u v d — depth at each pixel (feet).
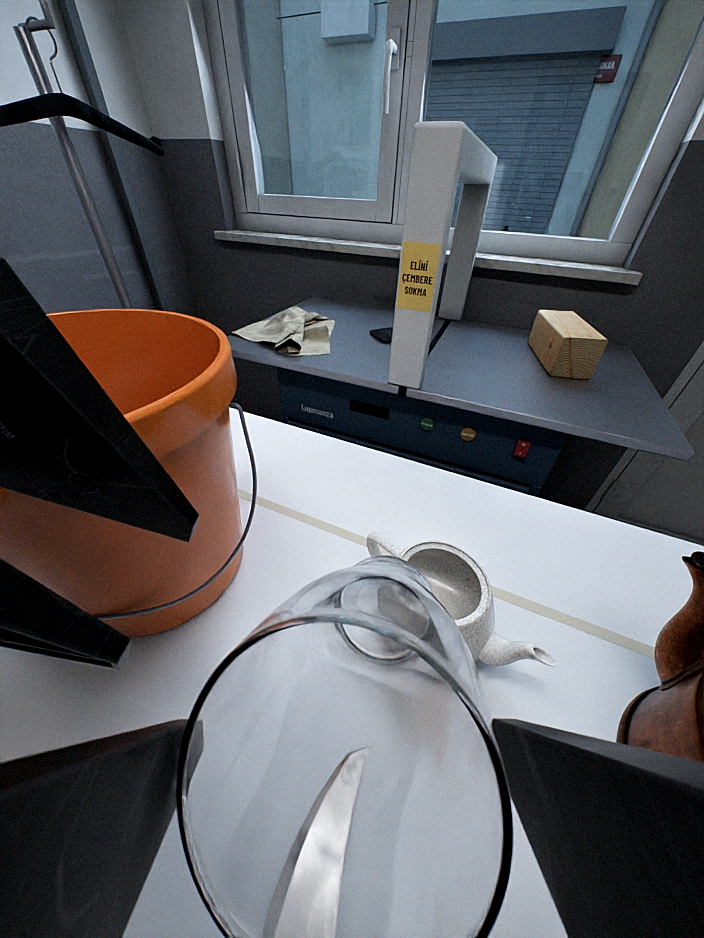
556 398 2.158
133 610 1.001
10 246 2.902
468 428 2.287
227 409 0.993
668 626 0.978
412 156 1.501
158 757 0.237
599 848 0.182
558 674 1.120
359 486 1.790
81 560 0.775
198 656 1.124
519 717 1.024
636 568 1.452
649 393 2.264
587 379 2.401
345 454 1.999
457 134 1.402
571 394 2.210
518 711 1.035
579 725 1.013
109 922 0.188
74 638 0.263
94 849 0.176
